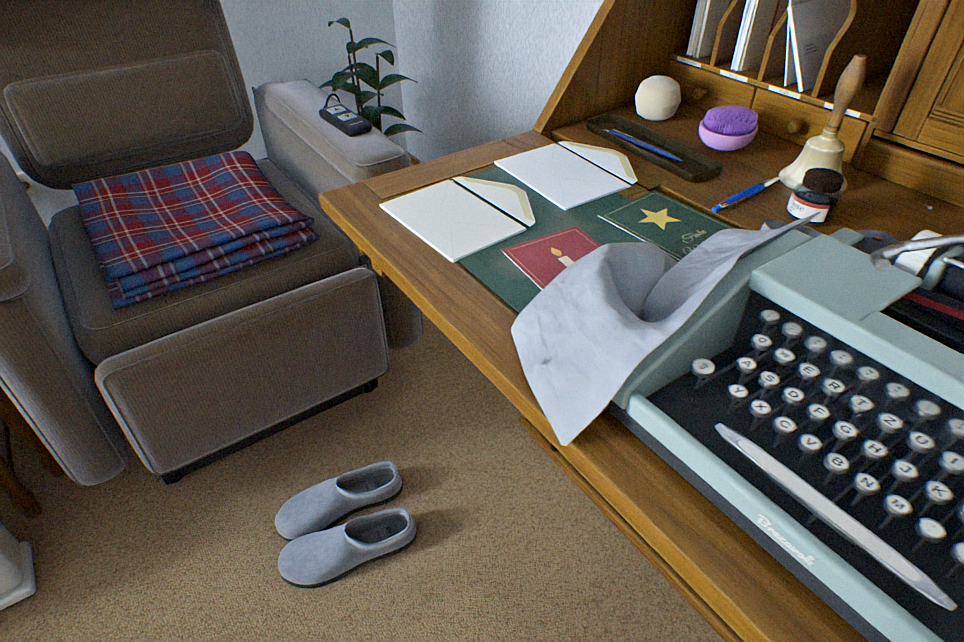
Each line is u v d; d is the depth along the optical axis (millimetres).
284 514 1252
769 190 803
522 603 1152
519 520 1286
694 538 423
